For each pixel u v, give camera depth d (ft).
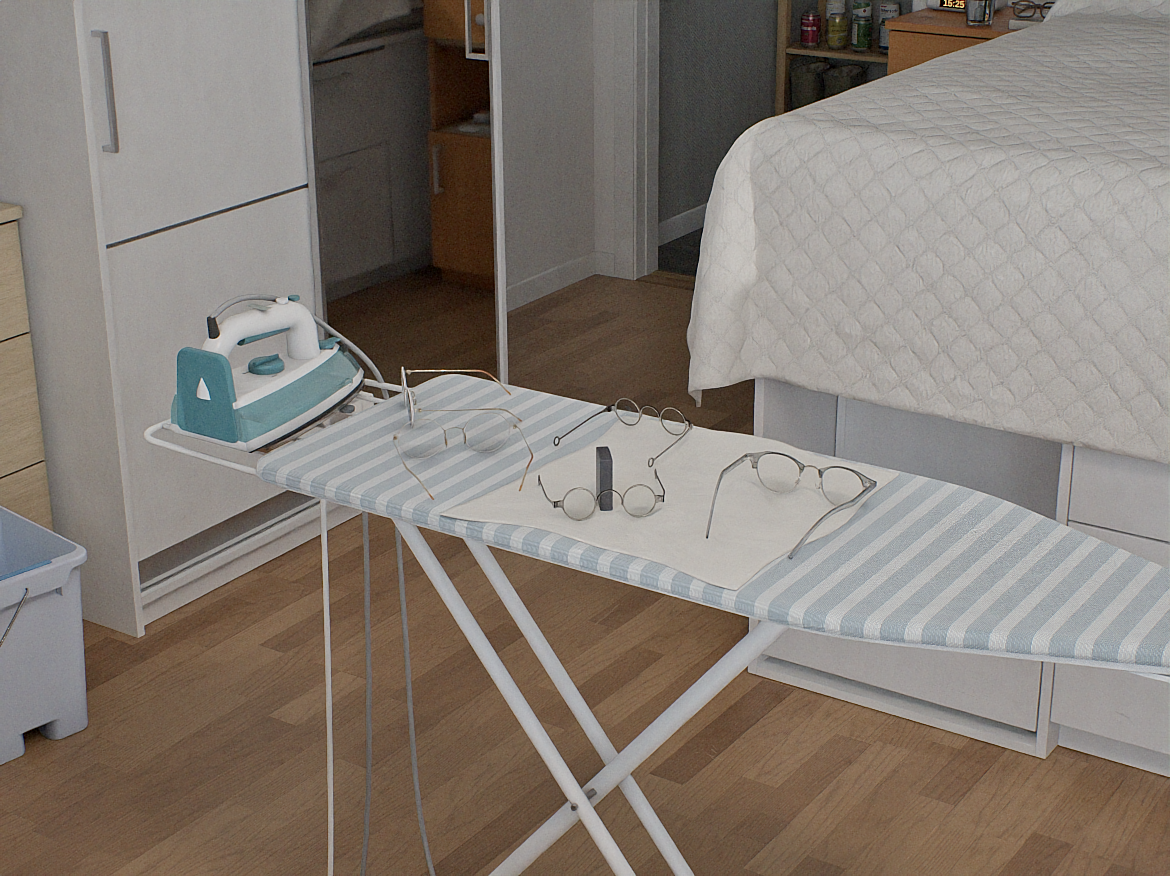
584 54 18.561
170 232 11.805
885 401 10.320
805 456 6.849
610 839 7.074
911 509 6.413
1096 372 9.609
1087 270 9.473
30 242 11.505
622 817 10.137
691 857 9.787
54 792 10.420
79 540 12.123
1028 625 5.621
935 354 10.079
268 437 7.096
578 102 18.637
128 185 11.445
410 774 10.556
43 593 10.550
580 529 6.280
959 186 9.736
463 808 10.232
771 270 10.482
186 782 10.502
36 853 9.877
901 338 10.160
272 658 11.829
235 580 12.864
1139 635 5.555
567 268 19.000
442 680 11.548
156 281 11.788
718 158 21.106
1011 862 9.719
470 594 12.633
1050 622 5.637
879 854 9.795
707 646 11.921
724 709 11.190
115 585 12.060
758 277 10.543
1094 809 10.166
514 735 10.936
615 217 19.100
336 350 7.568
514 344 17.391
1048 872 9.634
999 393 9.933
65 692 10.861
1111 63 11.819
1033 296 9.671
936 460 11.466
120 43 11.178
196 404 7.071
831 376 10.461
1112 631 5.580
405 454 6.913
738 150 10.398
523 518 6.367
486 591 12.672
